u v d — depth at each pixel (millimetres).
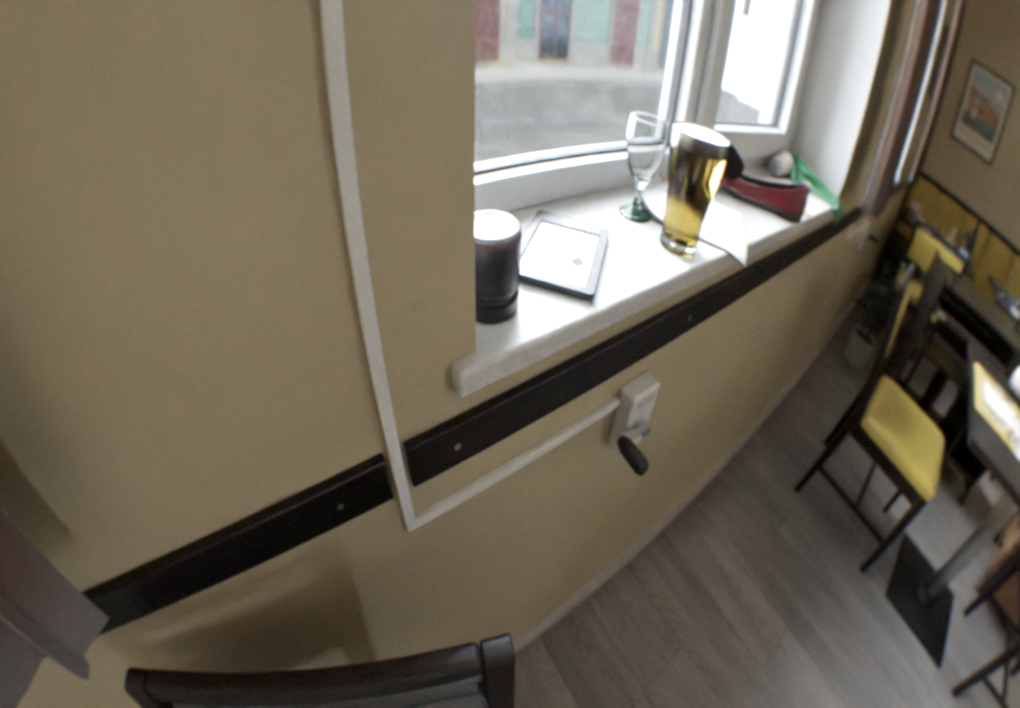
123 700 318
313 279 271
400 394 374
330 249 268
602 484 791
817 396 1845
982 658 786
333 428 346
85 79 118
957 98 1817
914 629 957
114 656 284
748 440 1638
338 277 282
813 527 1333
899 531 1005
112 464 219
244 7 161
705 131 507
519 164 620
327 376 317
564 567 933
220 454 284
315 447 343
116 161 150
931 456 968
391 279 310
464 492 503
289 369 292
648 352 596
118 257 173
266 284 250
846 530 1309
